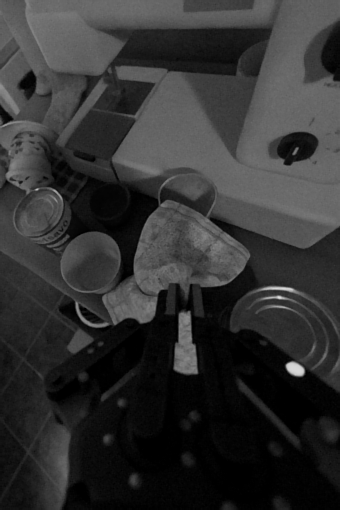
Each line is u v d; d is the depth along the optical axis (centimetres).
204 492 6.6
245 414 7.5
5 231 45.2
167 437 7.9
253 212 27.2
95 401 10.6
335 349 16.9
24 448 98.7
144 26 21.0
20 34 70.7
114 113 37.3
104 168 37.5
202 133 30.7
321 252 28.1
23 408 104.7
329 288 26.6
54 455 94.3
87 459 7.7
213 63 44.9
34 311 121.0
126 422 8.6
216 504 6.4
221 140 29.5
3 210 47.5
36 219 29.9
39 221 29.6
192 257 22.8
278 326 18.4
